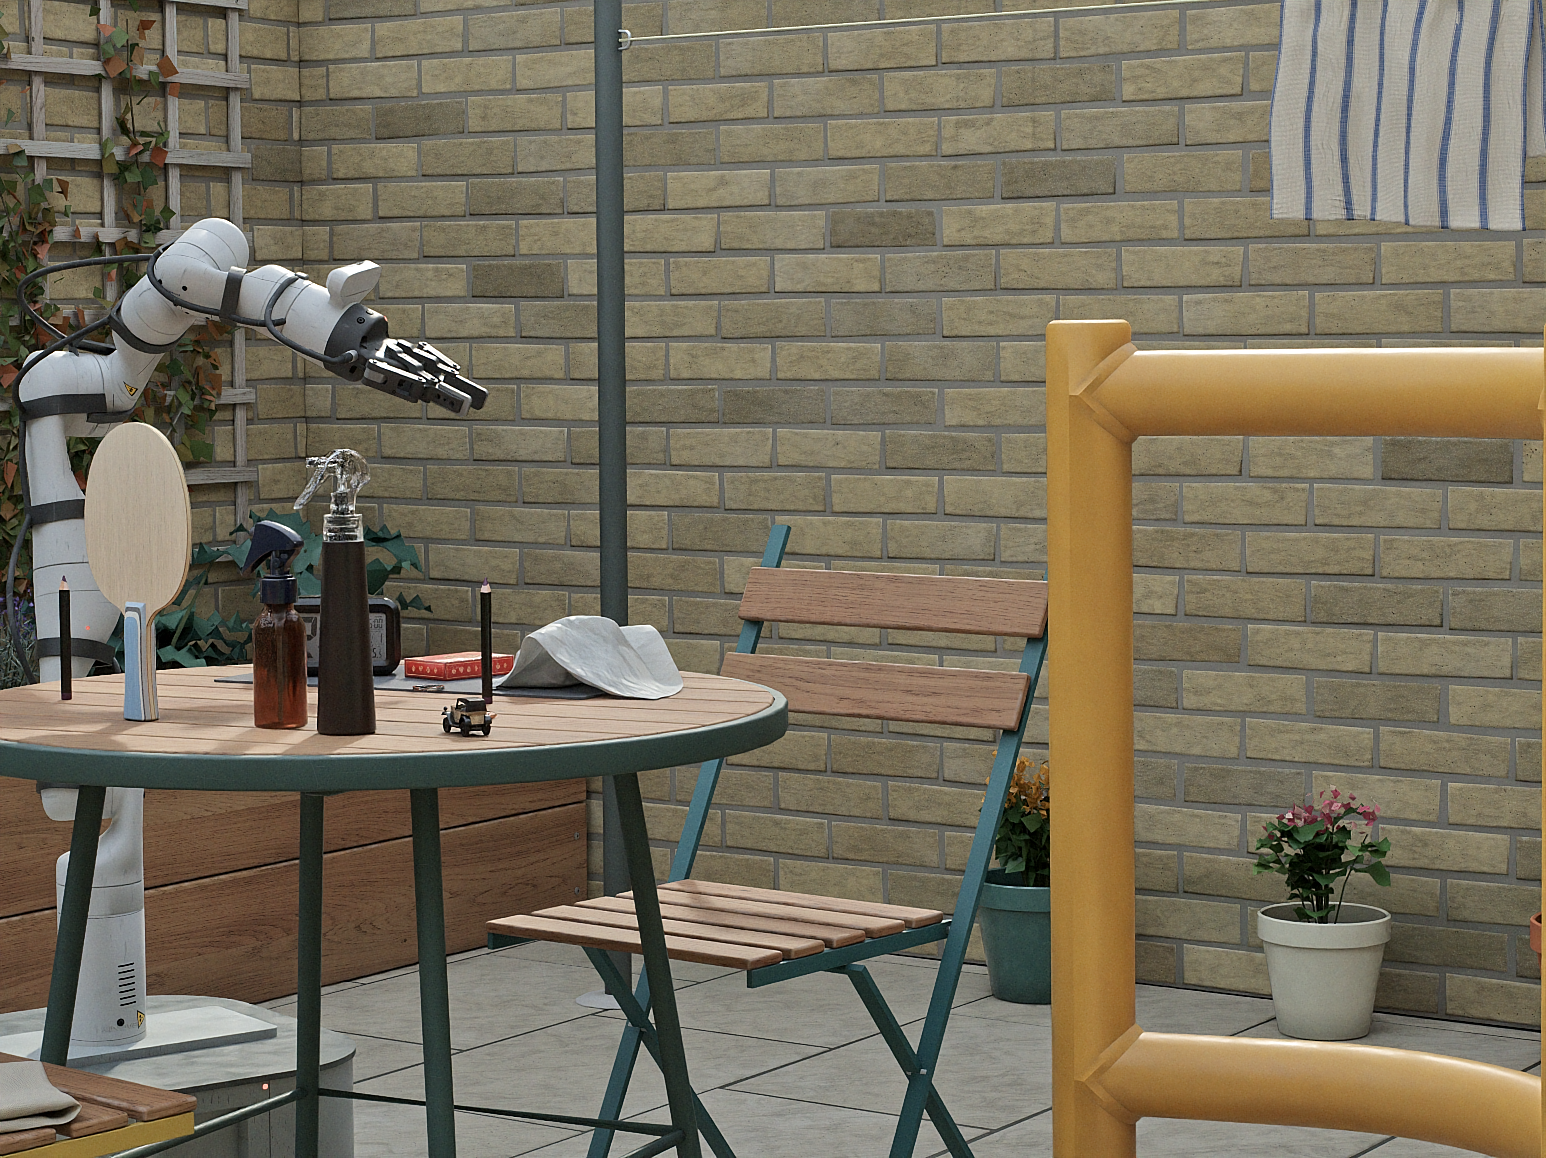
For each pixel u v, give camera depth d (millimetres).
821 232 5626
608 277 5163
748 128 5697
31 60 5672
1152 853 5347
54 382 3550
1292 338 5151
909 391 5549
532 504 6019
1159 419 3035
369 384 3277
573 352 5939
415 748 2670
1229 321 5206
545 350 5977
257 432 6198
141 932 3548
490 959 5618
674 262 5801
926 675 3583
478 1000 5277
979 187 5447
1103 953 3090
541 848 5855
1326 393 2976
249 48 6141
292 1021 3689
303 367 6296
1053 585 3084
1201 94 5208
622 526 5199
